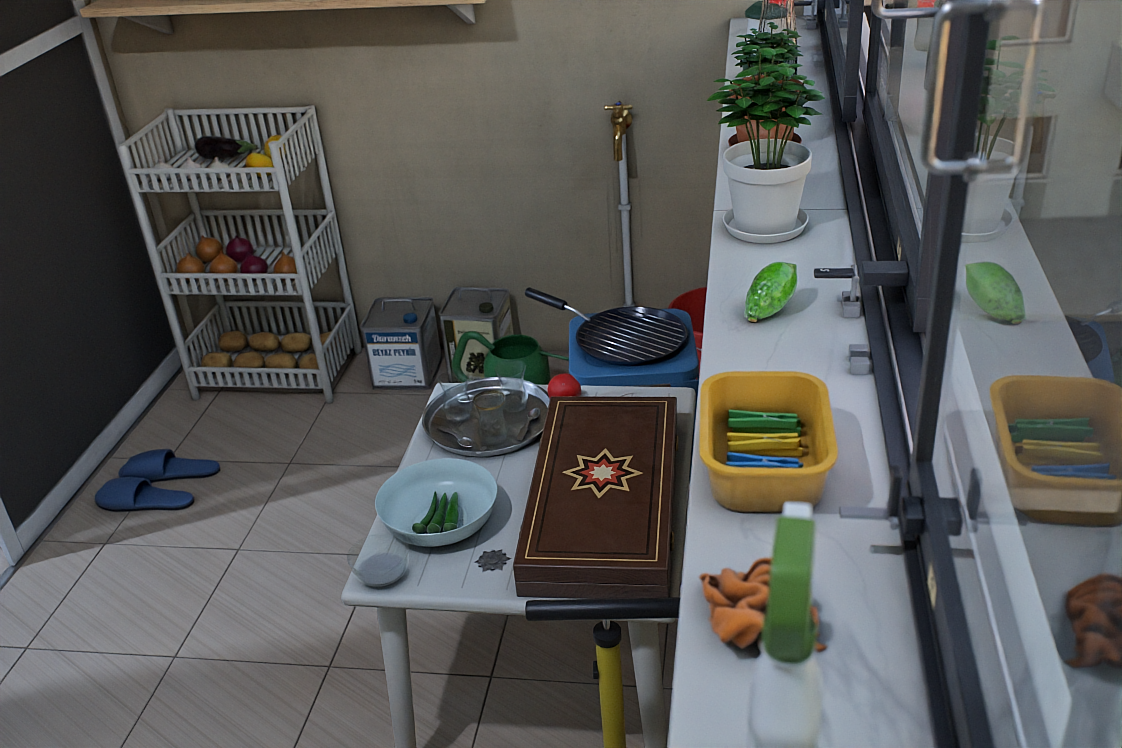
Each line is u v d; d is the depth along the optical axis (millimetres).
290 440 2929
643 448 1870
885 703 882
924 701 881
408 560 1769
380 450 2859
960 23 1130
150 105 2999
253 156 2786
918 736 853
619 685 1588
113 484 2736
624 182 2889
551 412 1983
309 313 2918
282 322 3287
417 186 3006
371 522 2611
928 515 971
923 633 931
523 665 2194
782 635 679
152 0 2668
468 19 2692
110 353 2982
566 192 2949
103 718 2162
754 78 1847
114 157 2942
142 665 2274
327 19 2797
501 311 2999
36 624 2402
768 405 1206
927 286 1288
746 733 867
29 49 2583
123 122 3025
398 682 1843
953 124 874
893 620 957
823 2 2481
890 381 1257
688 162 2852
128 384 3071
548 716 2081
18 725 2164
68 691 2229
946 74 1158
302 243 3156
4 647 2351
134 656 2298
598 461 1848
